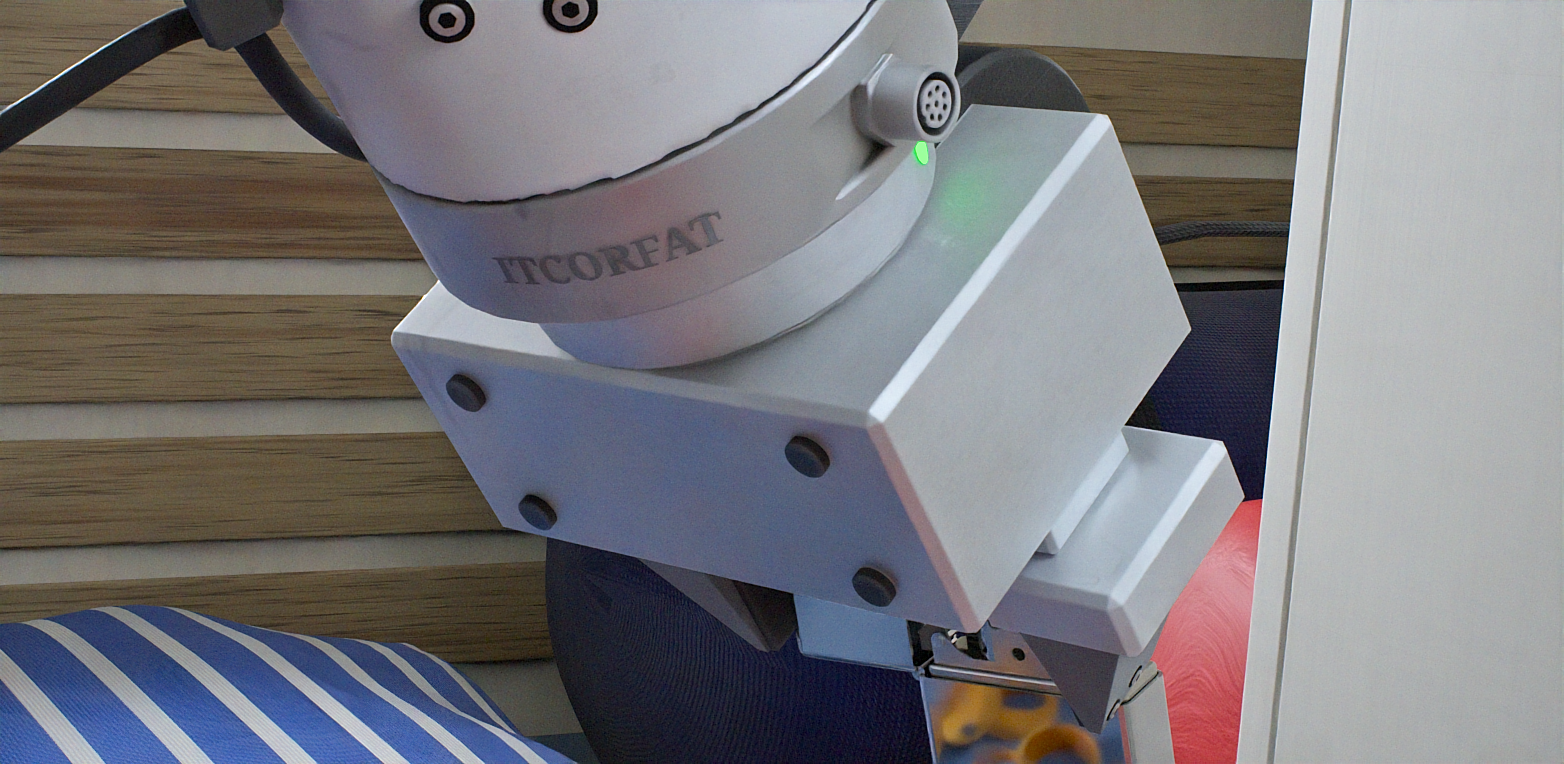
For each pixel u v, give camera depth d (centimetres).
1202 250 142.1
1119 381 38.0
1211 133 141.1
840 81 33.8
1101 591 36.9
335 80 33.8
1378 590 66.7
